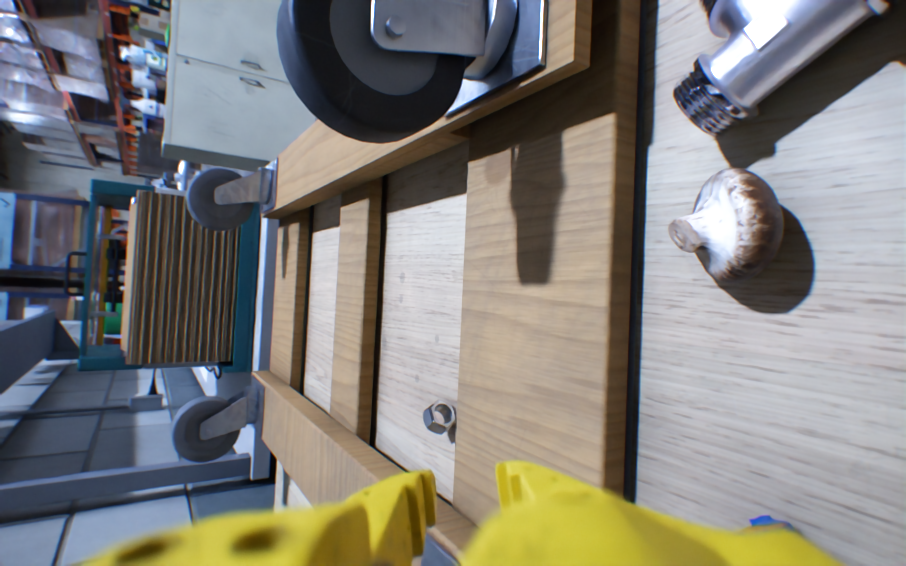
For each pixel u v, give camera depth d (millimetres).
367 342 547
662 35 268
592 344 265
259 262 1164
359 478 442
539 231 306
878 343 182
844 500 188
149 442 1375
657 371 258
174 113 3294
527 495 85
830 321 195
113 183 1223
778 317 211
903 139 179
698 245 210
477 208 364
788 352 207
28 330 1881
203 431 763
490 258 347
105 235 1335
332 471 502
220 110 3441
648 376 263
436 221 464
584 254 273
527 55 269
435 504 109
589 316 268
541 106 311
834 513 190
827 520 192
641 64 273
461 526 337
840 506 189
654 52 271
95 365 1202
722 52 206
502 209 339
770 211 190
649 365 263
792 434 204
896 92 182
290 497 828
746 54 197
